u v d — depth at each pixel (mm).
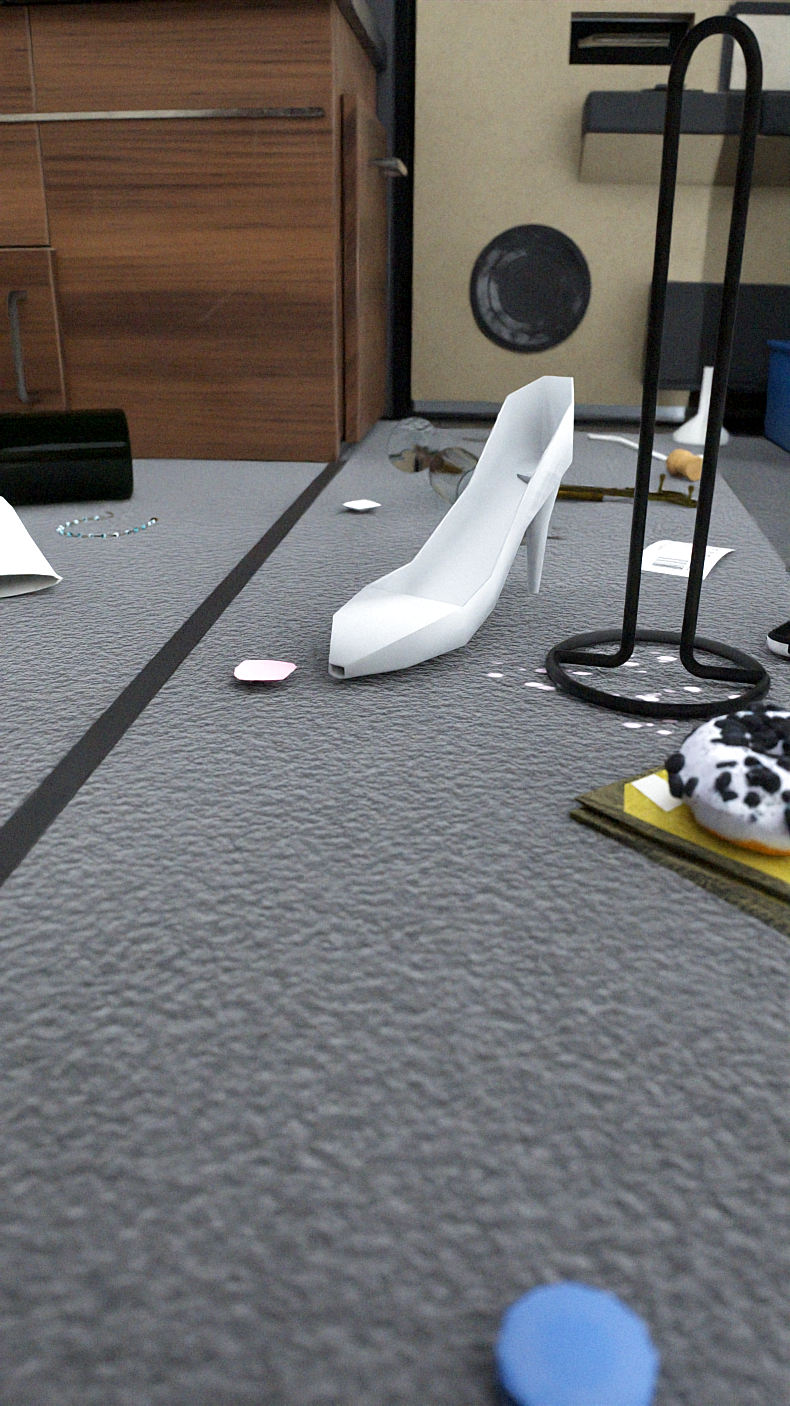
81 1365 195
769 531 867
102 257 1086
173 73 1008
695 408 1516
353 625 541
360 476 1079
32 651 573
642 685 534
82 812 402
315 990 304
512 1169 242
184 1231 225
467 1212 231
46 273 1080
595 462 1179
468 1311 208
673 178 448
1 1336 200
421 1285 213
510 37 1309
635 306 1427
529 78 1326
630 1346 188
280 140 1024
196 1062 275
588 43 1315
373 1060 276
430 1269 217
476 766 444
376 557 769
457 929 333
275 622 624
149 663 552
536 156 1363
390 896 350
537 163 1366
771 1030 288
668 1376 195
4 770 435
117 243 1079
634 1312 207
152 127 1030
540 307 1434
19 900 345
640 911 343
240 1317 206
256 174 1039
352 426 1183
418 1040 284
